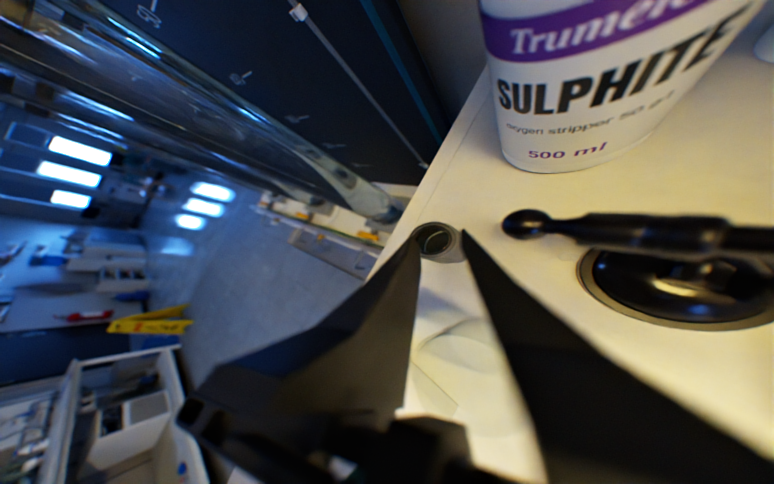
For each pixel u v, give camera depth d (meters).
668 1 0.052
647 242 0.055
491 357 0.131
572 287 0.120
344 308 0.067
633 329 0.103
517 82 0.085
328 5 0.179
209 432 0.064
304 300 1.517
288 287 1.661
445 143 0.193
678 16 0.055
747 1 0.055
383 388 0.065
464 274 0.153
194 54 0.306
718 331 0.088
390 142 0.388
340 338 0.053
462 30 0.199
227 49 0.273
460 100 0.284
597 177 0.127
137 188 6.948
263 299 1.806
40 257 3.974
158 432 1.751
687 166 0.108
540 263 0.131
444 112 0.274
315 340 0.054
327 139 0.465
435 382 0.145
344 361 0.051
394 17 0.173
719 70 0.111
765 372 0.082
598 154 0.114
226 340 1.957
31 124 5.494
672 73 0.071
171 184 5.704
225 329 2.021
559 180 0.137
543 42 0.066
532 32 0.065
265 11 0.203
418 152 0.393
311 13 0.191
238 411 0.055
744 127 0.102
